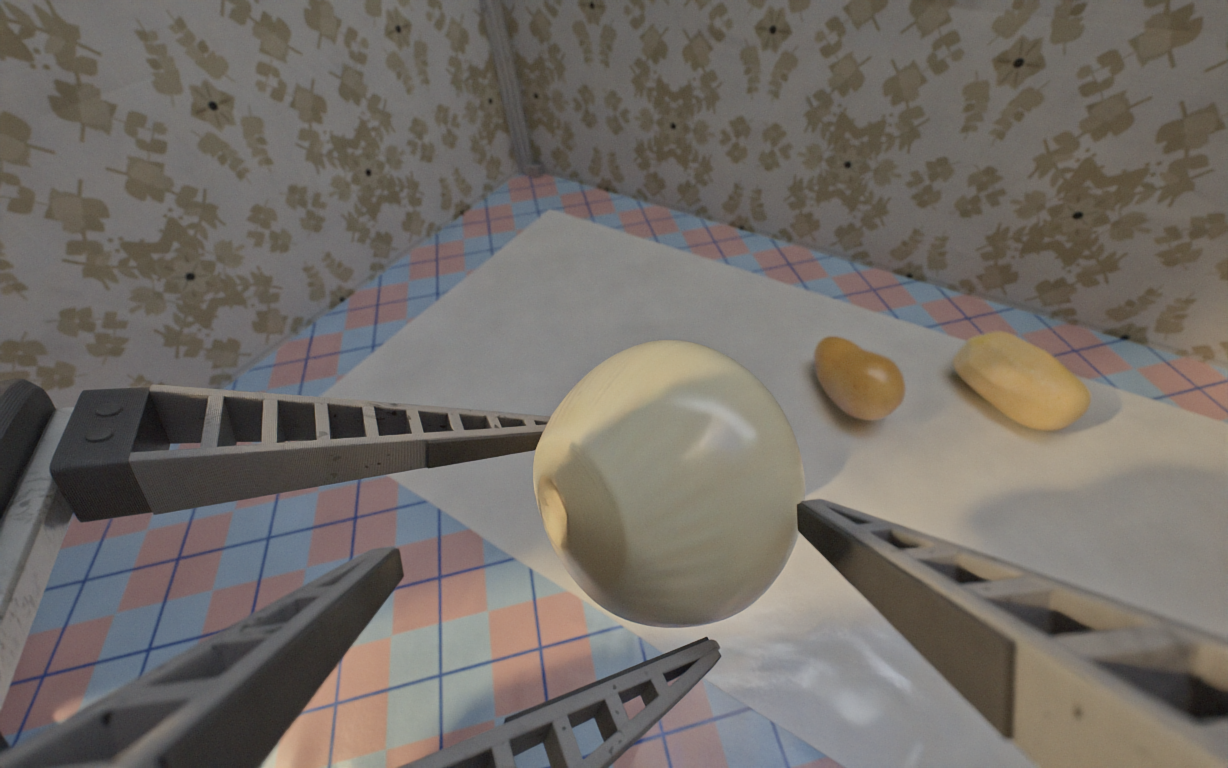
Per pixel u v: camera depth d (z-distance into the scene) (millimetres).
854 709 324
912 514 404
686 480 98
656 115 603
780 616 361
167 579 399
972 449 438
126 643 370
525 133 722
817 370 467
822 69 479
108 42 360
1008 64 409
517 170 764
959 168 478
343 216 559
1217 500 400
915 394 477
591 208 702
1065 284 501
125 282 421
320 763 320
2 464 96
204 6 395
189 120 415
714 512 97
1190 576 365
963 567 66
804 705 327
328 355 546
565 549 113
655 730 323
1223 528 386
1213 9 337
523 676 345
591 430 108
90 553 416
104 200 390
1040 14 380
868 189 535
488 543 406
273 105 461
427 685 345
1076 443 437
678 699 105
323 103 496
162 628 376
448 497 432
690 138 601
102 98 368
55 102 350
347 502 434
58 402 415
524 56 640
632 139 644
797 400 479
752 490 97
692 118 582
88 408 113
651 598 105
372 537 413
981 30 403
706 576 100
